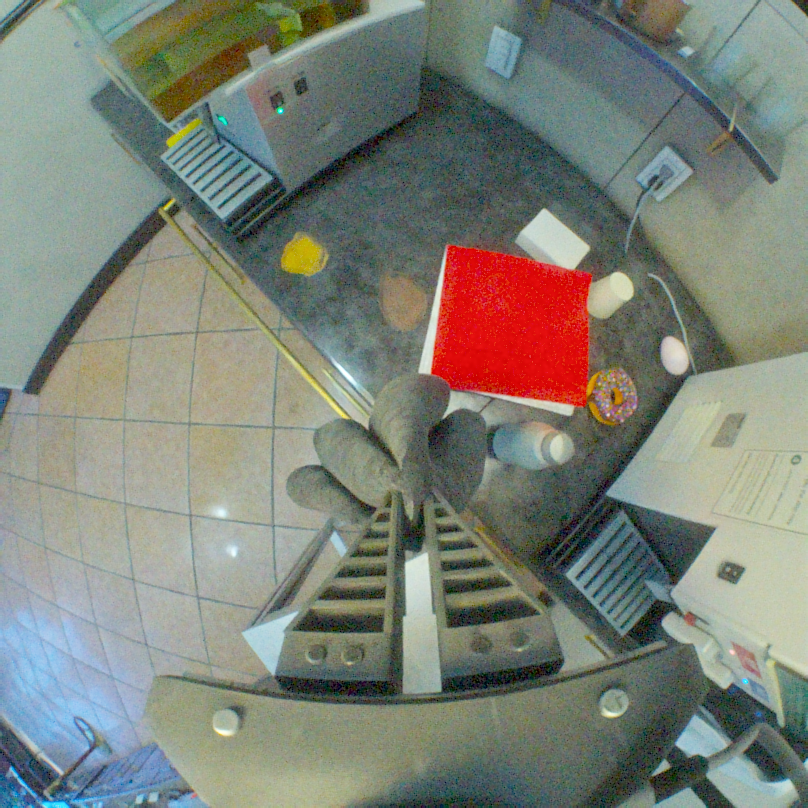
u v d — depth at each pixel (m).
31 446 1.520
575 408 0.594
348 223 0.610
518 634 0.062
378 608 0.077
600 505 0.551
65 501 1.506
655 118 0.372
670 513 0.381
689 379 0.559
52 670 1.423
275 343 0.635
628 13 0.165
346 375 0.618
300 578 0.844
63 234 1.067
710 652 0.224
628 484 0.518
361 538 0.103
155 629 1.474
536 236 0.569
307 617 0.076
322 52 0.331
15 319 1.093
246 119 0.403
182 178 0.540
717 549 0.265
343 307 0.601
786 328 0.413
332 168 0.617
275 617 0.560
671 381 0.598
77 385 1.545
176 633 1.475
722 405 0.416
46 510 1.500
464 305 0.578
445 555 0.092
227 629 1.483
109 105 0.643
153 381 1.546
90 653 1.449
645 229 0.608
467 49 0.520
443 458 0.194
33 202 0.793
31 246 0.937
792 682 0.091
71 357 1.551
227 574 1.500
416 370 0.596
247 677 1.467
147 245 1.586
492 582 0.084
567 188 0.619
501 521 0.584
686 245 0.539
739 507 0.271
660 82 0.300
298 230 0.609
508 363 0.573
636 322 0.604
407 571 0.552
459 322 0.576
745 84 0.167
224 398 1.543
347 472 0.168
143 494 1.516
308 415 1.541
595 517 0.536
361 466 0.152
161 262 1.580
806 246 0.270
